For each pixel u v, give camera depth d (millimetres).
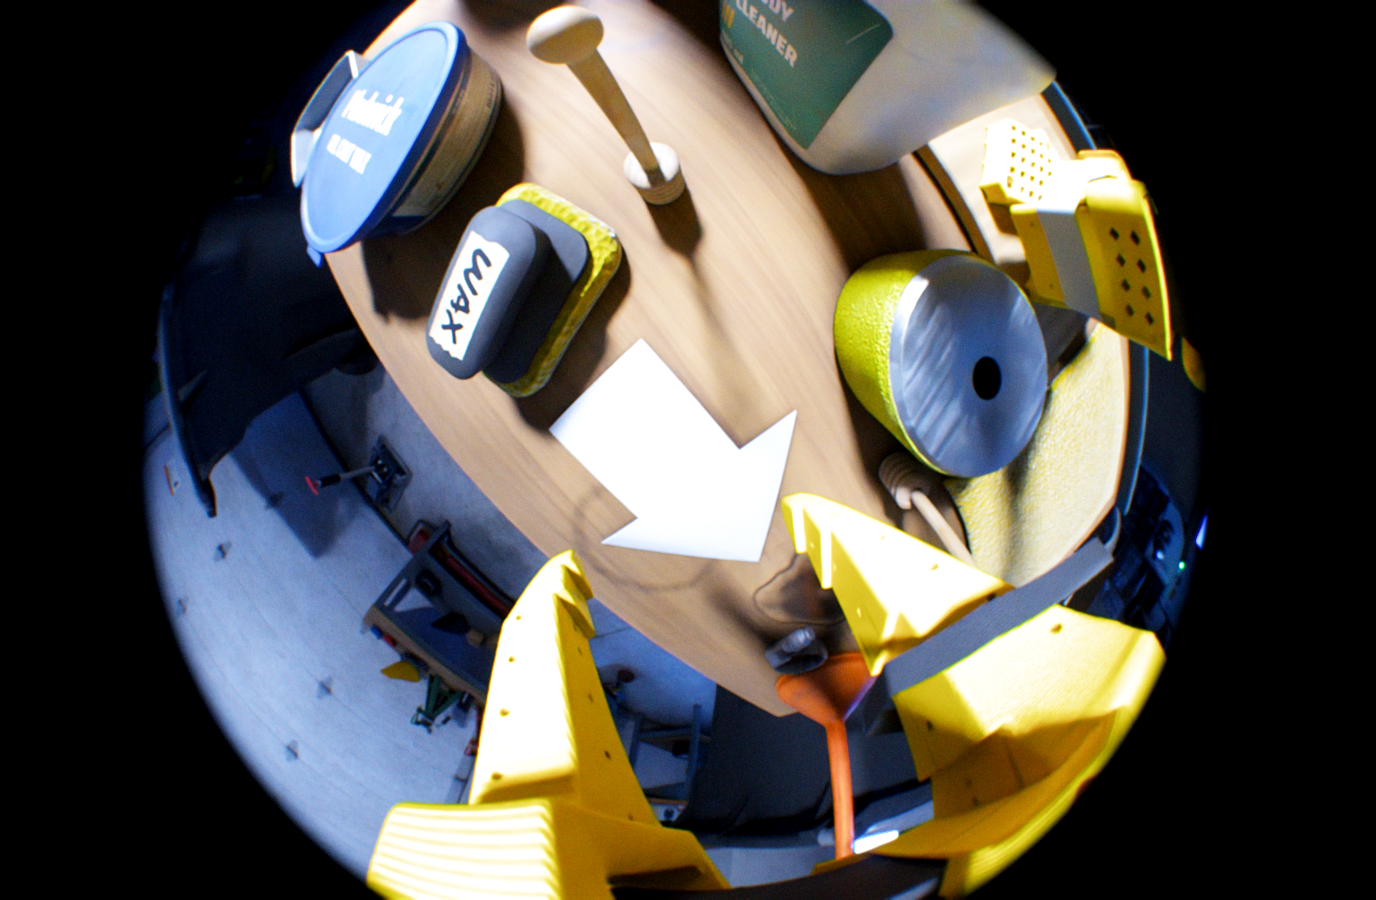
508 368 134
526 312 120
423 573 1253
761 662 252
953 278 68
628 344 148
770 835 329
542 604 50
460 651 1533
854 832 218
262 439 878
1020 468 140
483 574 1614
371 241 127
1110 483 121
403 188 81
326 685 673
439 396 171
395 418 1224
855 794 344
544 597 52
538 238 94
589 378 157
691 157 107
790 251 121
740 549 189
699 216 119
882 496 166
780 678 259
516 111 95
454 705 1260
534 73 83
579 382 158
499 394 166
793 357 141
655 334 144
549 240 105
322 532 1123
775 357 142
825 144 74
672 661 1758
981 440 88
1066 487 138
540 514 199
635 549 202
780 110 75
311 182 60
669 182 94
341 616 999
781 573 196
